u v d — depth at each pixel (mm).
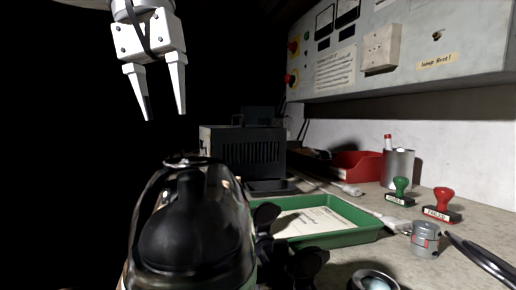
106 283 1452
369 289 192
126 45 276
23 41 3629
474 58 371
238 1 2418
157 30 264
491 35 350
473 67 373
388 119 726
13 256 1429
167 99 4398
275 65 1555
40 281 1467
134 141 4257
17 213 1494
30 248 1456
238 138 597
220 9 1533
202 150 763
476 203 493
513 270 76
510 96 457
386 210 449
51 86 3818
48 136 2249
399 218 381
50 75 3591
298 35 906
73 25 3797
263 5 1105
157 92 4327
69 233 2073
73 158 2397
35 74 3526
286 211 412
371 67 532
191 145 1375
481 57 362
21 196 1643
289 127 1386
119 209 2622
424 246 293
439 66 421
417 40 458
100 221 2317
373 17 558
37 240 1481
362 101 826
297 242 289
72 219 2355
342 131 934
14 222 1499
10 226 1447
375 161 645
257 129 612
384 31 495
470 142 522
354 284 194
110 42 3989
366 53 545
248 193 542
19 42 3616
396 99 697
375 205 475
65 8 3506
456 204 485
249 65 2122
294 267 158
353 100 869
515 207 455
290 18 1245
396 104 697
